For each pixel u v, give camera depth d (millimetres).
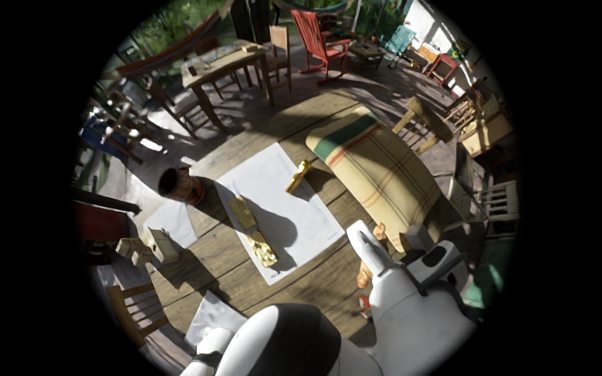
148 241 294
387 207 342
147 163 1376
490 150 1550
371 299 115
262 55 942
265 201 417
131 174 1326
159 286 304
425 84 2128
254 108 1596
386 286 105
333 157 399
